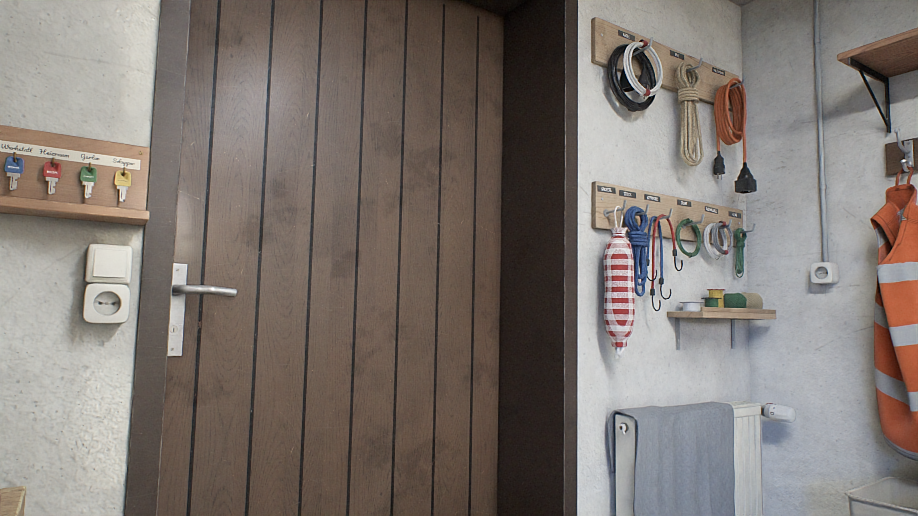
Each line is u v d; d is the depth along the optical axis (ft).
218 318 4.532
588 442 5.316
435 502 5.465
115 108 3.428
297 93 5.000
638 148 5.970
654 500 5.161
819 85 6.297
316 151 5.054
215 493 4.437
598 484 5.349
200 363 4.441
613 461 5.373
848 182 6.049
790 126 6.588
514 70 6.080
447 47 5.887
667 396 5.958
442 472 5.527
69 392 3.215
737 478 5.959
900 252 5.234
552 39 5.608
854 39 6.094
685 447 5.469
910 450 5.115
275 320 4.770
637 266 5.492
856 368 5.872
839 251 6.076
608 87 5.783
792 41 6.634
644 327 5.837
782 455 6.417
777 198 6.656
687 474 5.438
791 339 6.421
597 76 5.707
